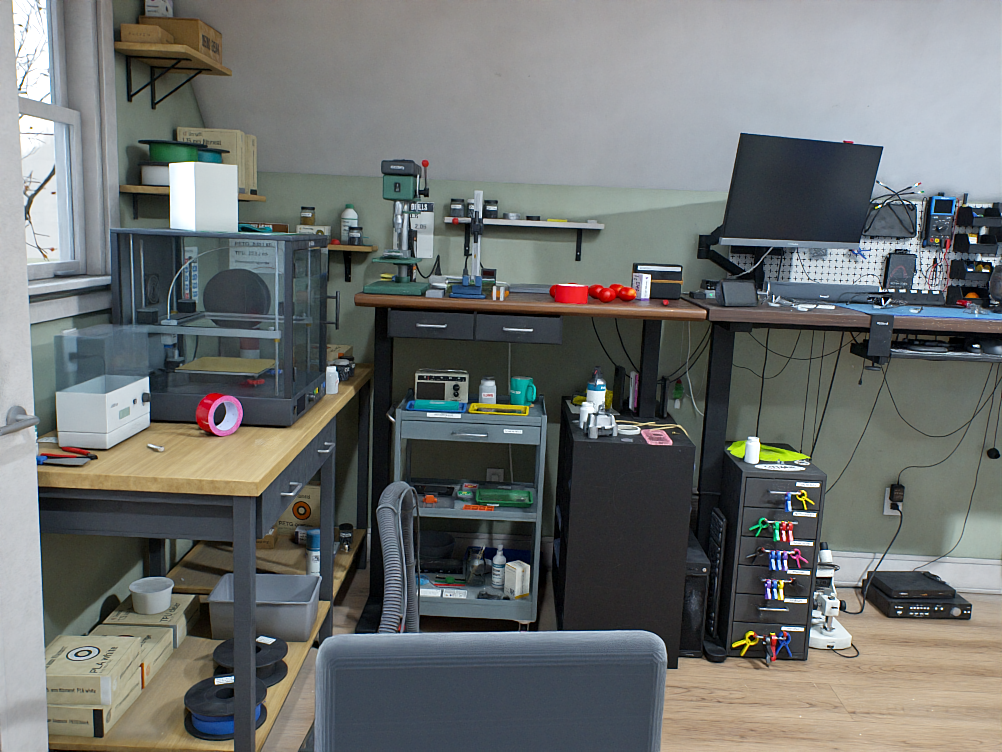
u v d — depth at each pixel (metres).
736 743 2.572
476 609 3.059
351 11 2.960
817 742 2.598
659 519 2.900
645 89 3.154
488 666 0.986
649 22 2.943
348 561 3.324
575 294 2.877
